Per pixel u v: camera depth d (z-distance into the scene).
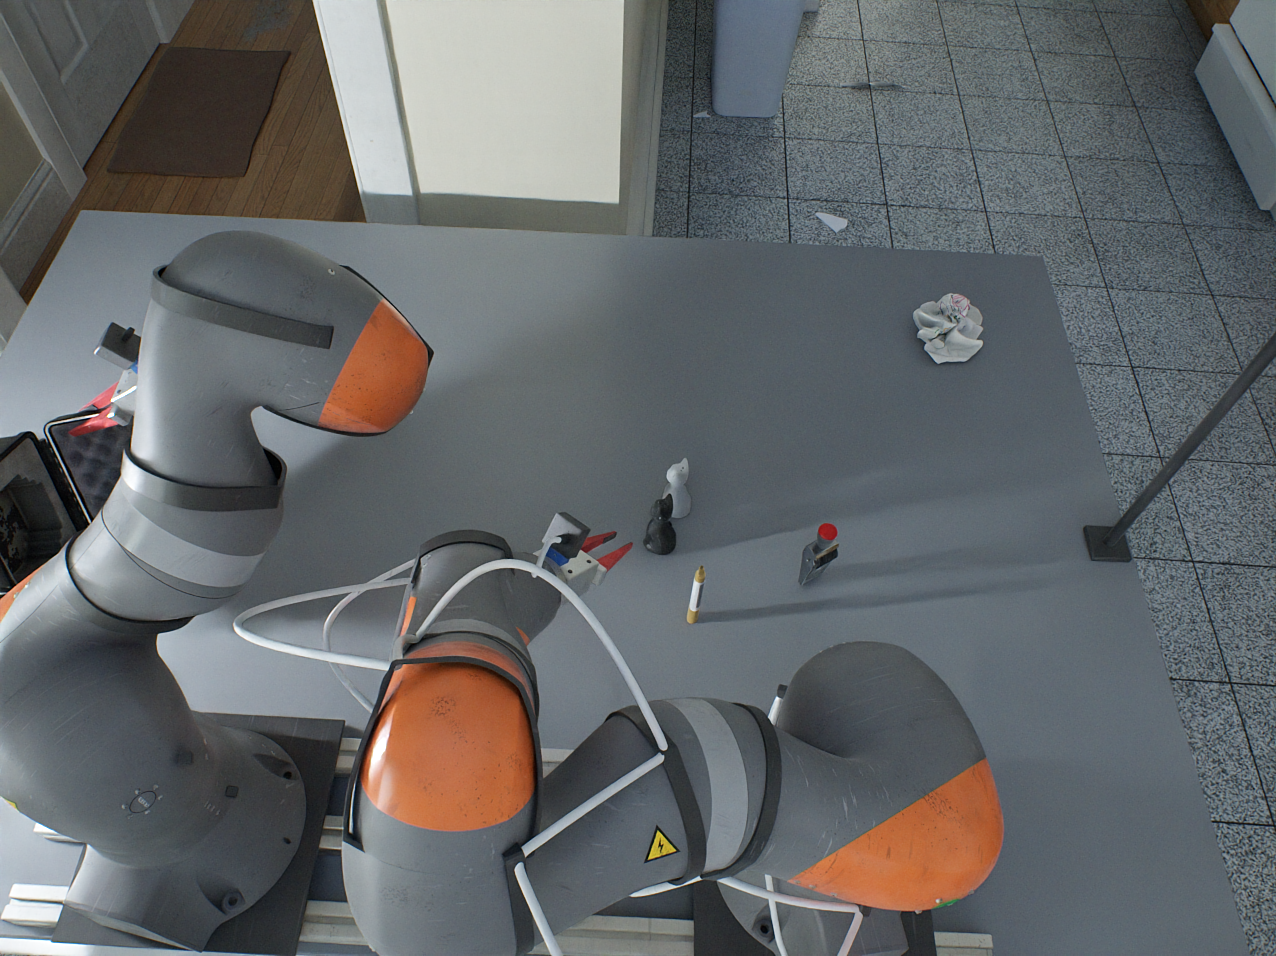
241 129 3.174
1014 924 1.183
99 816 0.822
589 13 1.677
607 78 1.778
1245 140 3.077
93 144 3.088
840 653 0.889
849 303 1.791
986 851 0.798
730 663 1.372
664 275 1.820
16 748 0.796
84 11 2.988
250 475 0.806
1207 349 2.732
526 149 1.917
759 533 1.498
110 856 0.982
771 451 1.589
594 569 1.222
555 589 1.121
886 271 1.843
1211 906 1.200
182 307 0.728
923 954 1.119
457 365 1.679
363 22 1.696
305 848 1.169
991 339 1.748
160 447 0.763
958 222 3.015
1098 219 3.043
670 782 0.700
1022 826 1.251
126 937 1.106
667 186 3.077
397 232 1.869
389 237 1.861
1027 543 1.500
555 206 2.029
